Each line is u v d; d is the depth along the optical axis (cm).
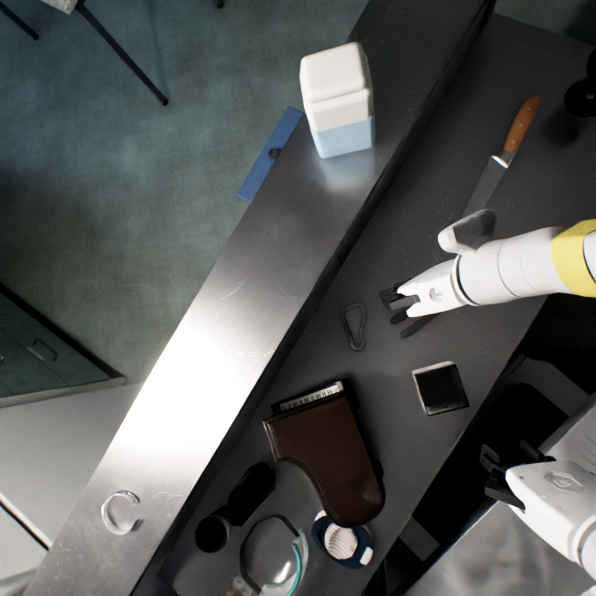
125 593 66.5
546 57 79.3
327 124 54.2
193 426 66.2
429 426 78.5
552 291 40.3
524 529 89.1
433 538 156.9
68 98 237.3
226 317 66.5
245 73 211.0
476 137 81.2
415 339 80.6
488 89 81.4
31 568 84.9
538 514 43.9
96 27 165.6
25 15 250.8
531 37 80.3
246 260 66.6
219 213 207.3
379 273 83.4
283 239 65.4
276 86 206.1
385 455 80.0
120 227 220.8
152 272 213.5
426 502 149.5
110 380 199.0
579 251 34.2
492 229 48.1
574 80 77.8
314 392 76.6
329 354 84.4
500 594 89.2
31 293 231.2
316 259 63.8
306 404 70.1
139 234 217.5
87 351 218.8
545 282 39.3
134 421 68.8
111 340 215.9
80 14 158.6
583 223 36.5
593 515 40.4
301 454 67.2
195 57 219.1
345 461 67.9
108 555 67.8
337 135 57.2
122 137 225.8
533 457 54.9
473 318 78.3
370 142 60.6
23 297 232.3
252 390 65.0
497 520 90.5
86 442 133.1
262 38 210.5
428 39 62.6
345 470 67.6
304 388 85.0
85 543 69.0
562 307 166.5
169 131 218.8
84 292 222.6
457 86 82.9
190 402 66.7
